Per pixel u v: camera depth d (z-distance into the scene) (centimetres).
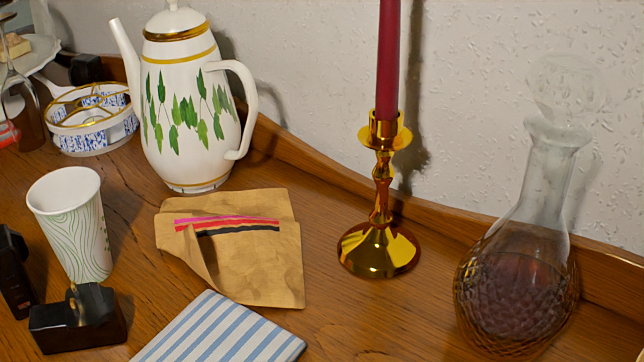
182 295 53.7
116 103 86.1
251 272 54.6
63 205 54.6
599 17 41.3
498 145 54.4
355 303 52.9
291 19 64.9
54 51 86.8
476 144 56.2
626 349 45.8
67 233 49.2
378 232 56.4
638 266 45.8
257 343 47.2
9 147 79.0
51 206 53.4
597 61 43.3
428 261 57.5
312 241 60.5
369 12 57.2
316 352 48.0
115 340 47.6
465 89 54.0
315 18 62.4
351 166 70.1
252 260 56.0
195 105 60.7
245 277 54.2
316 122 70.5
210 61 60.1
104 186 69.6
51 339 45.3
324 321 51.0
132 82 68.5
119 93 80.4
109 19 93.5
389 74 46.4
